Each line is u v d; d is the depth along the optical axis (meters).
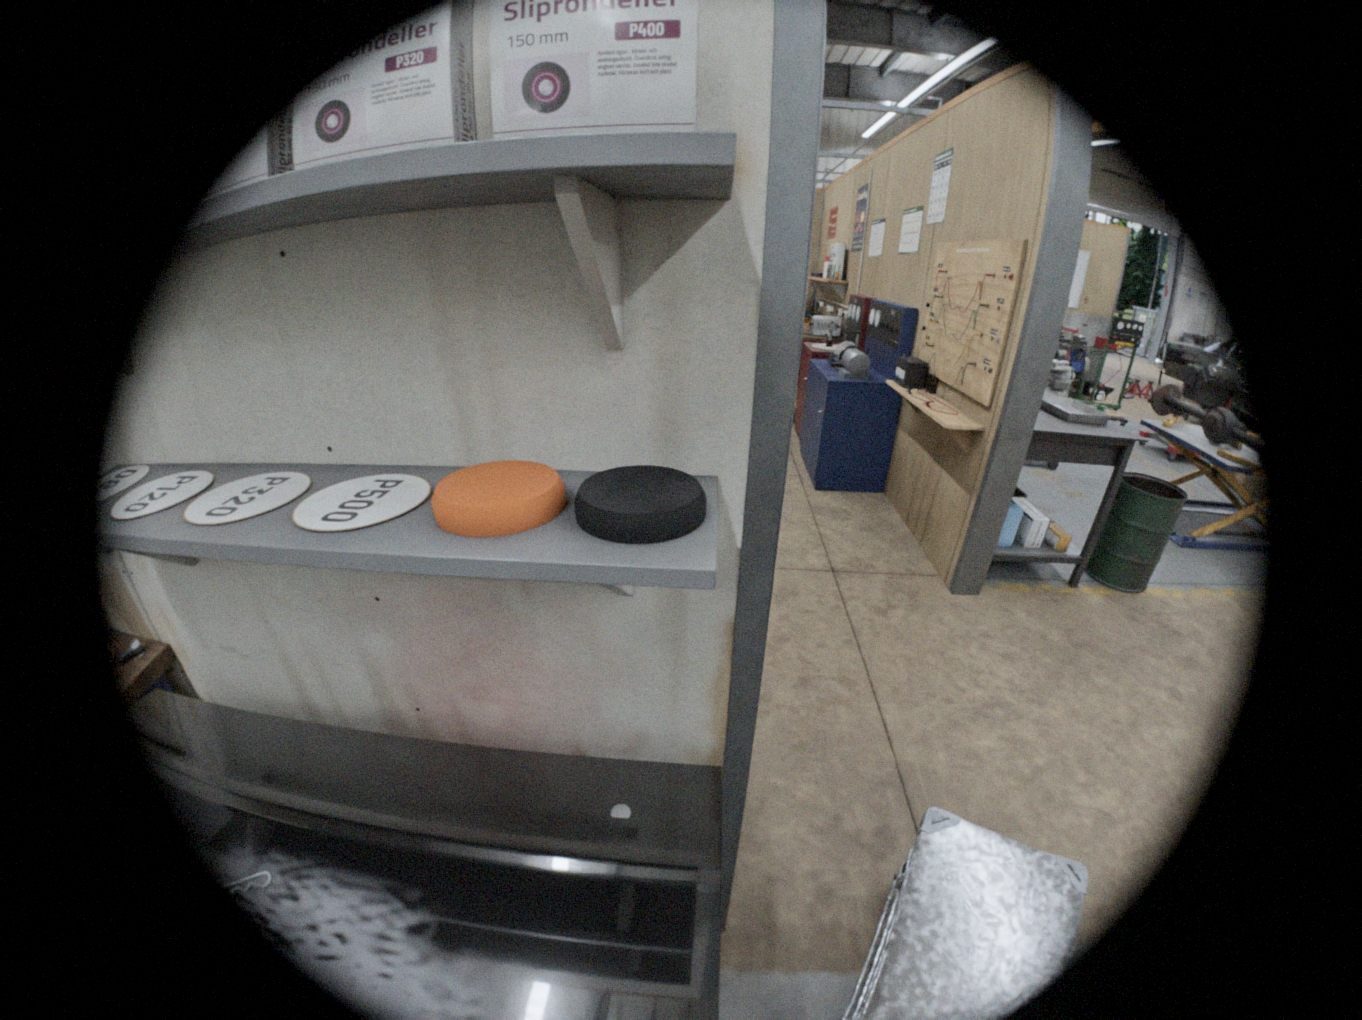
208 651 0.874
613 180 0.365
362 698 0.887
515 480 0.525
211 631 0.844
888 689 2.029
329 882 0.511
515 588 0.734
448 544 0.465
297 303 0.553
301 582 0.763
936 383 2.866
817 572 2.798
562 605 0.743
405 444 0.635
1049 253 1.817
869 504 3.590
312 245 0.520
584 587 0.724
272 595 0.783
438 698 0.866
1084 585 2.689
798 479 3.983
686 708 0.829
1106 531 2.650
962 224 2.516
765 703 1.965
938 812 1.189
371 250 0.522
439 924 0.486
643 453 0.619
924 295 3.068
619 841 0.595
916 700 1.974
